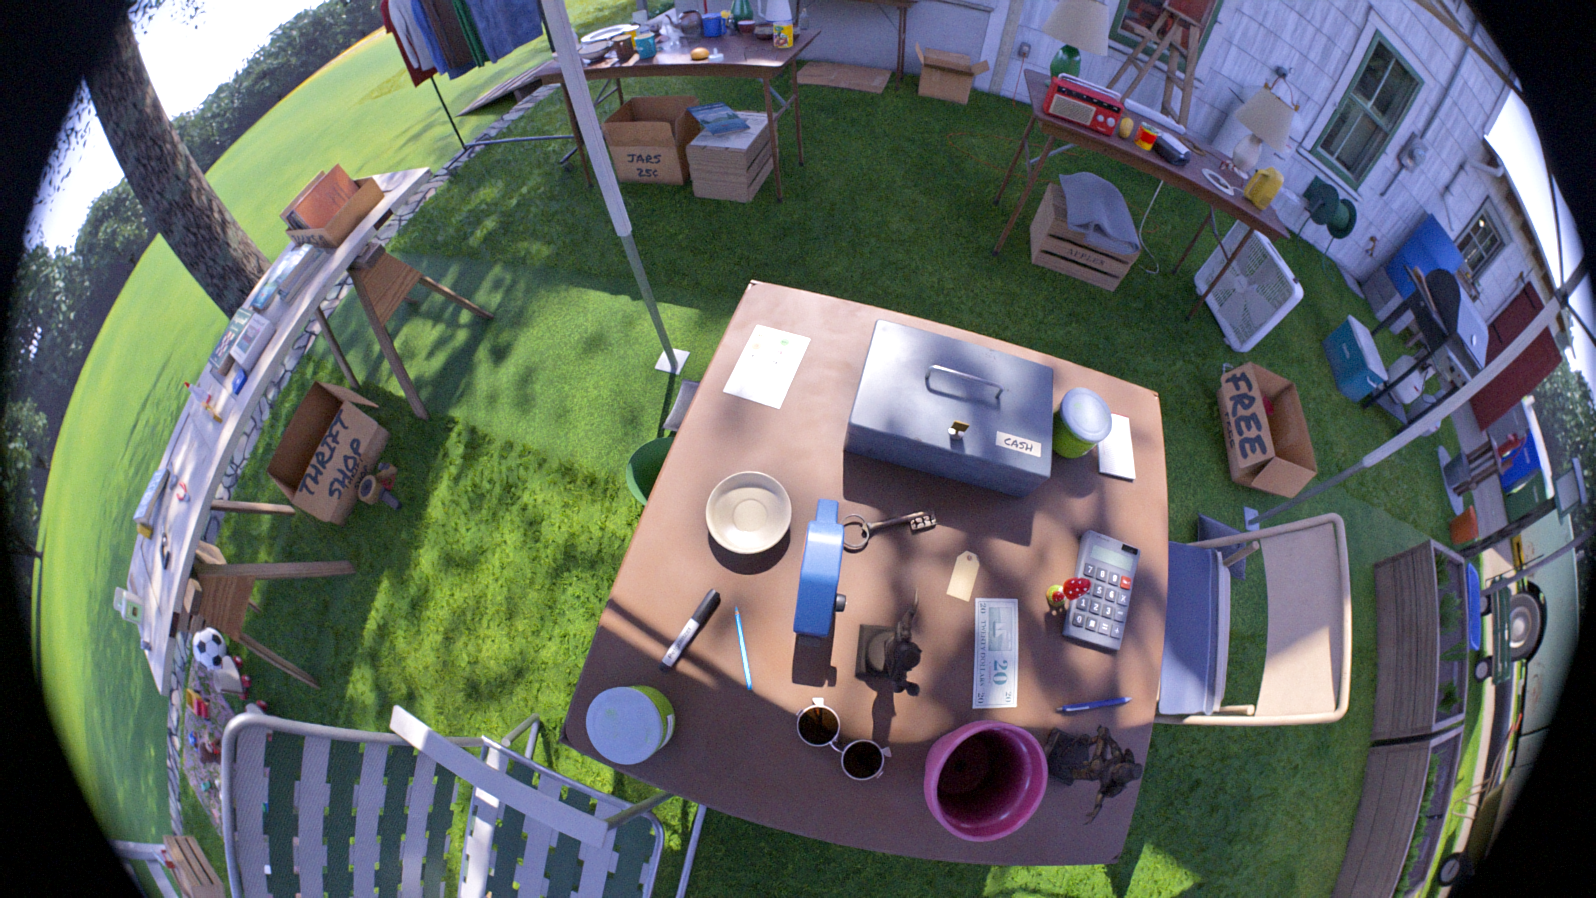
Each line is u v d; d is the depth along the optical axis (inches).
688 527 25.70
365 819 15.92
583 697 21.20
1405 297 66.86
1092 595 23.07
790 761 20.10
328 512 46.91
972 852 17.38
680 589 24.12
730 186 78.79
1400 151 44.14
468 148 95.75
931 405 25.28
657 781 19.37
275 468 45.09
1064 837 17.20
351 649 43.04
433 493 55.06
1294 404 52.66
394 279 46.95
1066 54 48.61
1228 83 73.30
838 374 30.34
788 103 70.60
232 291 85.61
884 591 24.14
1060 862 16.47
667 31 65.08
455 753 20.60
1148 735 19.43
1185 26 58.03
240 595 27.75
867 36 107.59
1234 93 71.59
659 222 78.37
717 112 75.08
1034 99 51.55
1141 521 25.57
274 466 44.85
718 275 72.48
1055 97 46.37
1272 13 46.33
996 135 97.74
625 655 22.38
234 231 78.48
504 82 173.44
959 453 24.03
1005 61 101.83
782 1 55.88
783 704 21.46
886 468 27.37
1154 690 20.66
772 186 83.30
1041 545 25.12
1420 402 56.21
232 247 79.16
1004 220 79.85
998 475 24.79
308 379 64.50
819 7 102.22
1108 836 16.81
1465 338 28.46
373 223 40.44
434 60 60.40
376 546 50.65
